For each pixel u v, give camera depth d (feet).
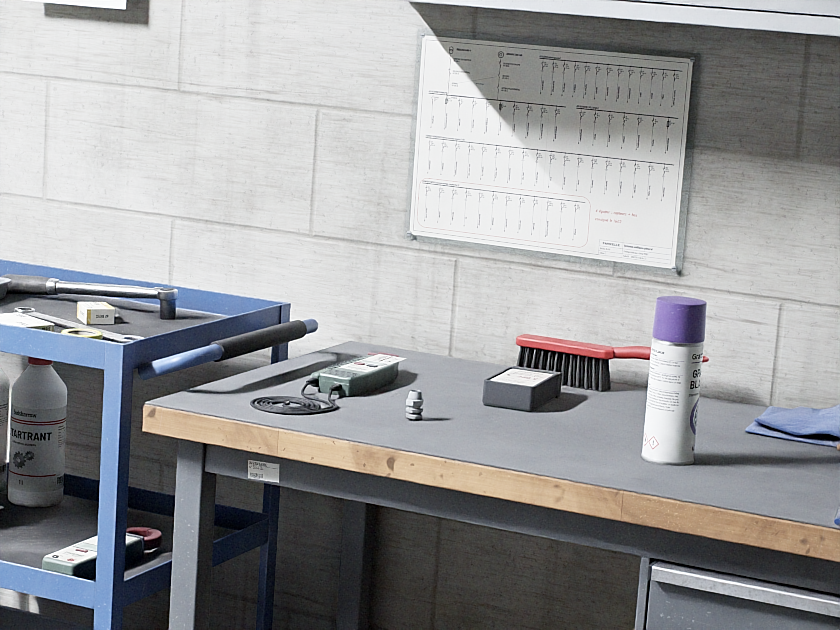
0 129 11.411
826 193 9.480
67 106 11.203
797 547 7.751
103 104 11.102
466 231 10.255
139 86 10.991
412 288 10.448
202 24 10.778
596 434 8.901
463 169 10.220
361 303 10.583
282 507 10.939
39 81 11.261
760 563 7.977
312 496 10.852
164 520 10.708
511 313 10.231
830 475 8.459
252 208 10.788
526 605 10.398
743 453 8.738
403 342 10.508
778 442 8.985
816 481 8.343
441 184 10.281
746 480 8.282
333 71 10.485
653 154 9.788
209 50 10.780
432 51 10.211
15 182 11.413
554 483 8.145
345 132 10.499
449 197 10.271
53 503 10.820
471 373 9.998
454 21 10.165
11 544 10.121
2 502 10.835
